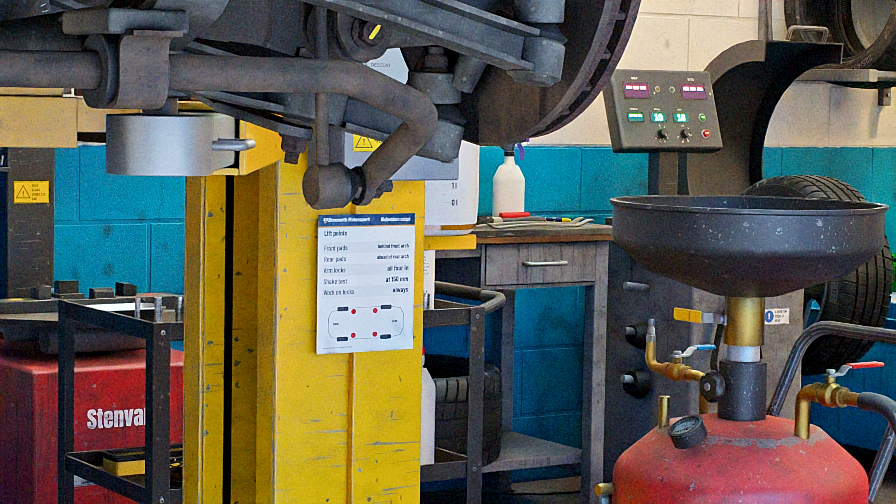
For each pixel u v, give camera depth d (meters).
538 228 5.981
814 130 7.369
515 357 6.720
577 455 6.201
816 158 7.385
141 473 4.315
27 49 1.223
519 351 6.731
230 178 3.301
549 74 1.459
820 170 7.401
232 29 1.919
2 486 5.104
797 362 3.238
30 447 4.944
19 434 5.003
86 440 5.011
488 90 1.604
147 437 3.960
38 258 5.593
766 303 6.277
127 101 1.151
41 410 4.940
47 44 1.218
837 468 2.919
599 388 6.162
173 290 6.023
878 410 2.794
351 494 3.091
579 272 6.084
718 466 2.879
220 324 3.252
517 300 6.707
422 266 3.128
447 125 1.595
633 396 6.293
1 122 3.157
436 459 4.503
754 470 2.867
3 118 3.157
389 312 3.100
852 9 7.282
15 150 5.533
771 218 2.800
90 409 5.010
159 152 1.935
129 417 5.069
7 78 1.127
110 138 1.957
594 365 6.145
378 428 3.107
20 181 5.547
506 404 6.579
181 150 1.942
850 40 7.281
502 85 1.588
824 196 6.425
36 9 1.393
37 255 5.591
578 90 1.527
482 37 1.427
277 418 3.028
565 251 6.050
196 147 1.954
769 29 7.152
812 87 7.348
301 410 3.049
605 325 6.156
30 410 4.937
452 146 1.600
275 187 3.006
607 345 6.473
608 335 6.467
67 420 4.357
